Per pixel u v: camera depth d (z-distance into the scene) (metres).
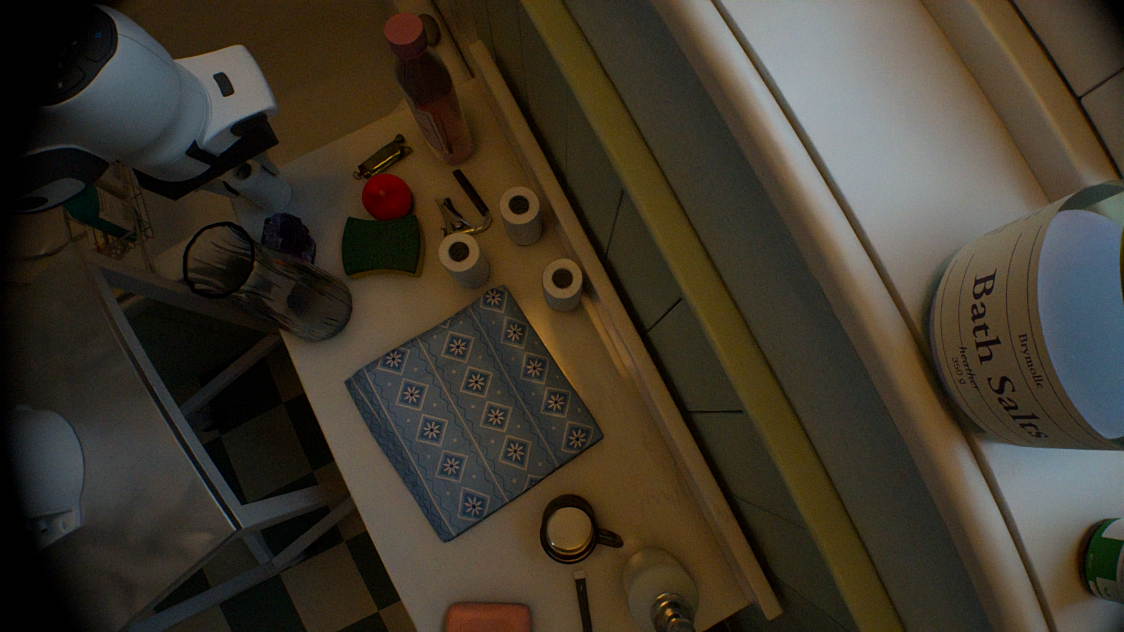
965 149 0.202
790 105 0.199
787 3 0.206
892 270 0.191
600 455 0.610
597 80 0.353
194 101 0.355
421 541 0.583
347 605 1.294
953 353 0.167
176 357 1.134
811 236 0.198
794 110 0.199
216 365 1.351
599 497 0.603
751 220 0.270
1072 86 0.185
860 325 0.195
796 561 0.433
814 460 0.325
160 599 0.565
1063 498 0.183
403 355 0.601
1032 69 0.188
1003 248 0.152
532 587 0.584
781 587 0.526
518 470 0.594
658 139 0.331
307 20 1.169
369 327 0.614
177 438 0.570
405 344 0.603
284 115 1.316
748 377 0.330
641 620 0.506
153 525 0.551
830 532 0.319
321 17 1.173
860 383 0.244
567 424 0.590
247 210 0.625
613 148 0.347
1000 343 0.146
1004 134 0.205
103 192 0.803
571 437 0.590
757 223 0.266
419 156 0.650
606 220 0.496
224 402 1.346
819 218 0.194
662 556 0.558
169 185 0.444
